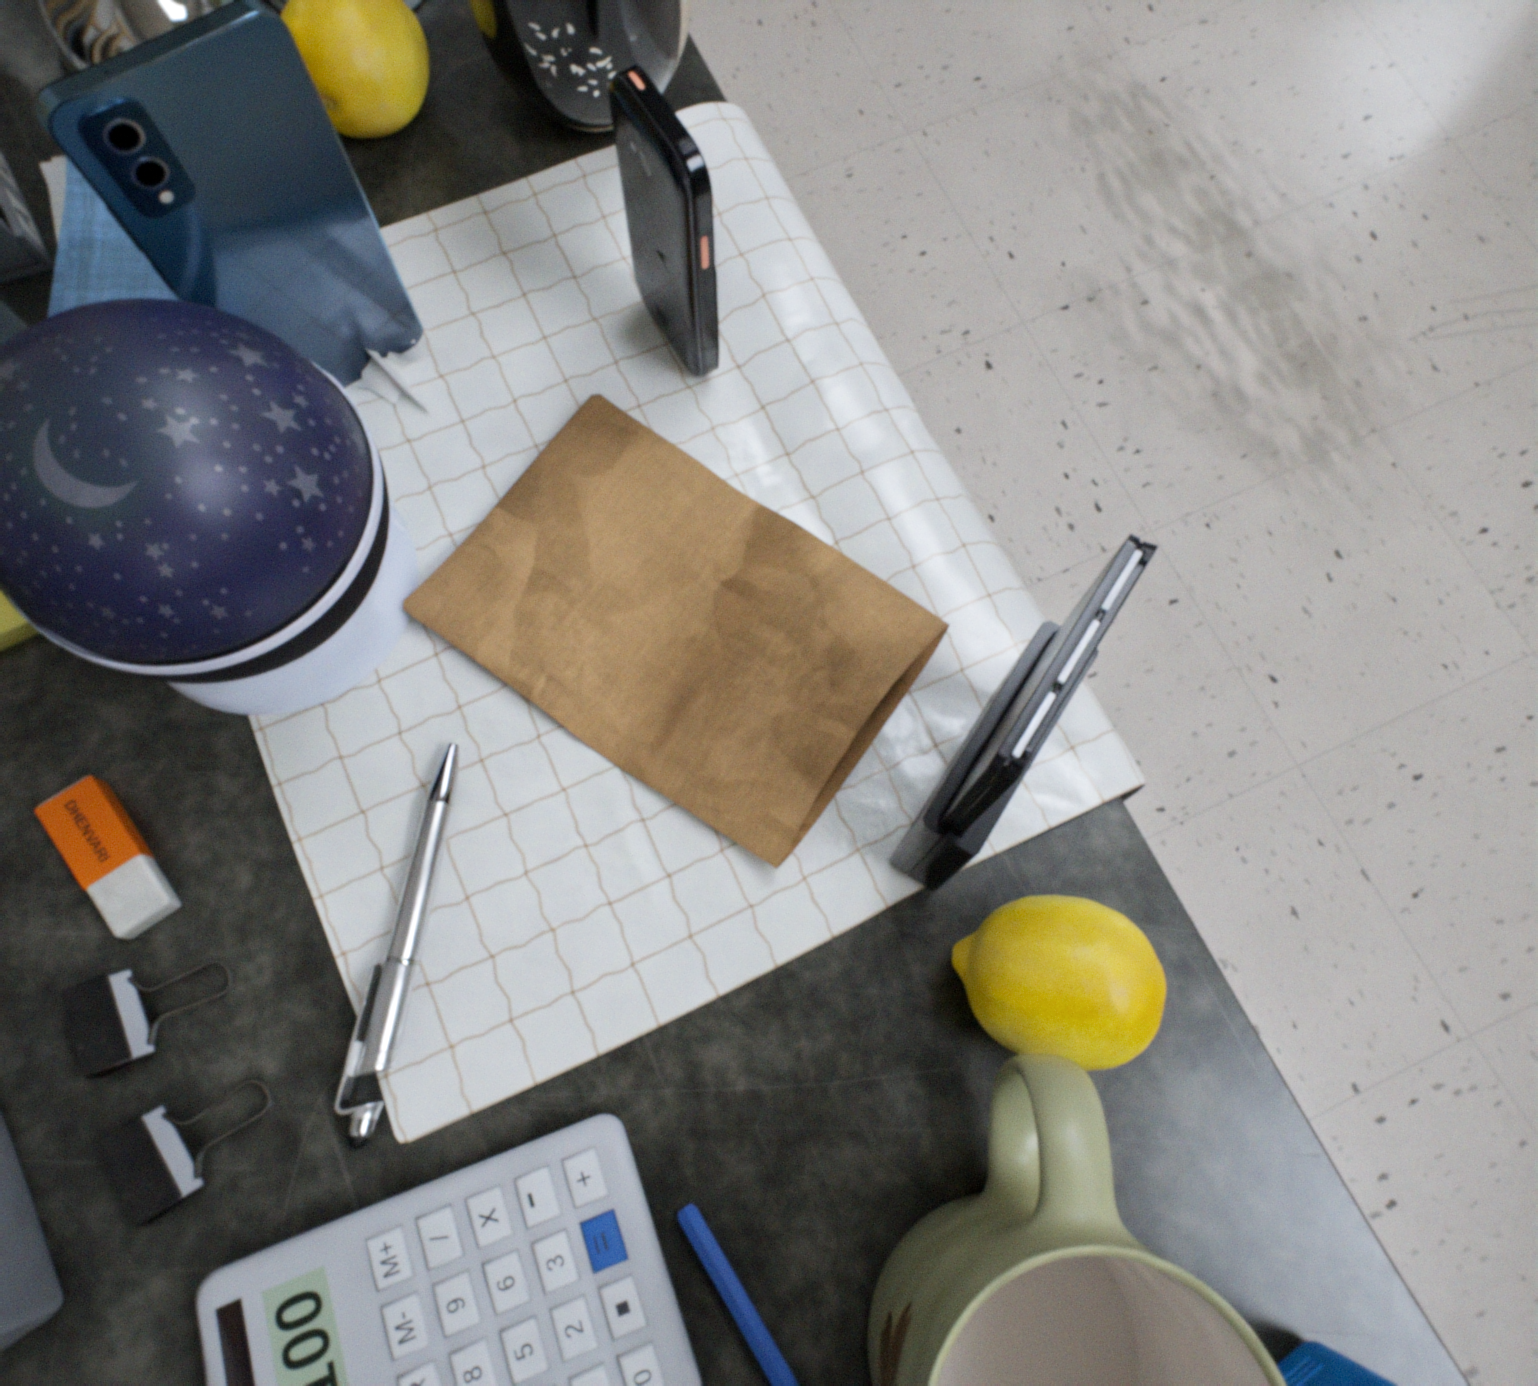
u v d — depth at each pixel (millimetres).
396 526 478
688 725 455
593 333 522
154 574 354
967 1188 422
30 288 520
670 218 422
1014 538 1315
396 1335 386
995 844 457
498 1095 425
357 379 509
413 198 541
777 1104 428
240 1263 392
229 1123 421
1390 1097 1148
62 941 438
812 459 504
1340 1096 1146
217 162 385
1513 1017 1174
